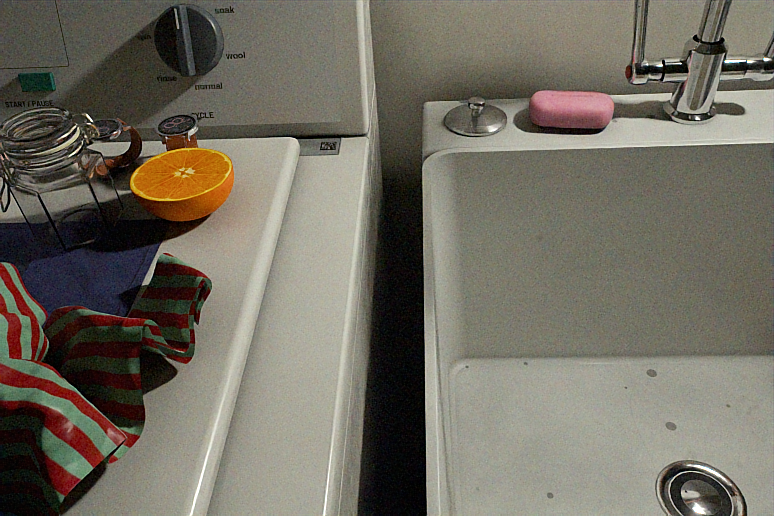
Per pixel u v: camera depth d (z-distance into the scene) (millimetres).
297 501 325
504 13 711
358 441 454
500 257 751
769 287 766
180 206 440
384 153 831
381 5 709
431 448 406
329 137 596
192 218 454
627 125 692
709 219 711
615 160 671
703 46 644
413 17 716
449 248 741
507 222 722
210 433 333
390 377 831
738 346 825
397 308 1014
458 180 691
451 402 804
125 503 305
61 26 570
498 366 846
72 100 593
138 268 433
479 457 747
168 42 559
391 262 952
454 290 780
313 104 585
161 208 440
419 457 1276
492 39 730
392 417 856
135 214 482
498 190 697
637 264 751
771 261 743
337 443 353
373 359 588
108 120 517
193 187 449
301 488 330
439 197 693
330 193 528
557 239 733
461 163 678
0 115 601
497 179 689
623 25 716
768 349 827
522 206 708
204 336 384
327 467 339
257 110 589
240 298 407
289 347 403
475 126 693
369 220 577
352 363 428
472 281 774
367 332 536
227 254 441
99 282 424
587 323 810
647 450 742
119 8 562
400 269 960
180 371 364
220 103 588
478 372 840
